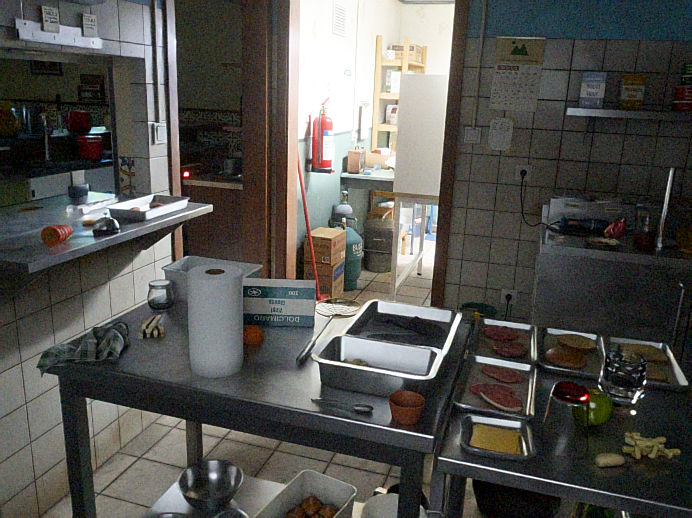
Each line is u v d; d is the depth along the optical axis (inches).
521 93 122.99
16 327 76.47
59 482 87.31
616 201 120.49
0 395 75.29
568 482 41.41
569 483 41.33
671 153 117.57
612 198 120.62
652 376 56.46
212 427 108.17
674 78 114.32
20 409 78.67
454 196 132.43
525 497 66.52
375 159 211.82
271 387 49.63
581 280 103.02
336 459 100.29
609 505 40.72
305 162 165.93
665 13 112.19
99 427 94.57
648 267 99.27
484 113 126.29
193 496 72.95
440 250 135.88
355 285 186.14
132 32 91.07
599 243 102.57
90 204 92.06
